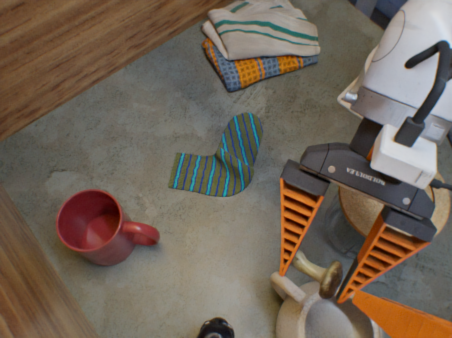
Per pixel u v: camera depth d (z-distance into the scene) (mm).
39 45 591
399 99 319
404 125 267
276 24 707
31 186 653
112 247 538
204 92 716
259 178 654
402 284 590
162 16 704
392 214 360
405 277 594
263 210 634
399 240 367
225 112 700
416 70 311
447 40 302
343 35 759
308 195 393
